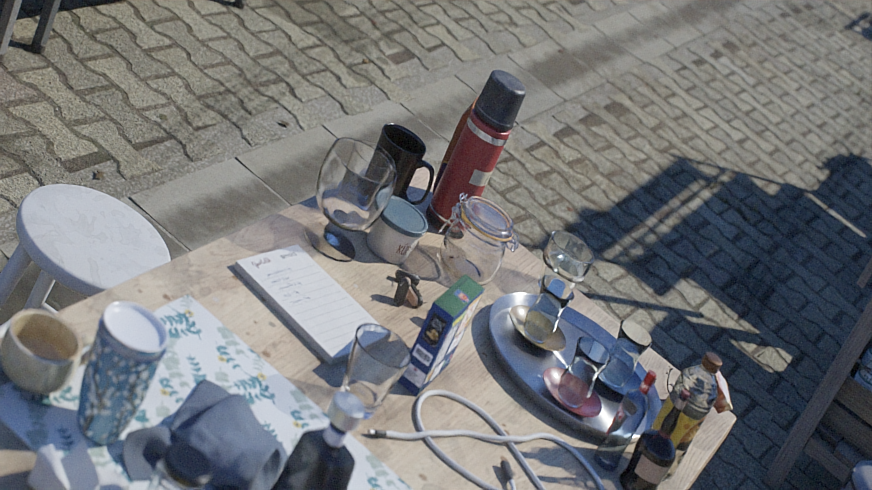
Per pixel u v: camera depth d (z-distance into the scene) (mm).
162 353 1770
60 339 1860
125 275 2726
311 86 4925
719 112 6815
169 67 4548
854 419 4246
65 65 4243
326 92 4956
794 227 6112
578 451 2324
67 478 1697
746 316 5183
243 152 4366
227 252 2281
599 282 4827
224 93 4590
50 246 2683
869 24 9811
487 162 2622
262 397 2034
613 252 5063
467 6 6278
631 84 6542
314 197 2548
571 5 6990
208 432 1840
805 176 6699
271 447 1861
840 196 6724
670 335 4781
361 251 2482
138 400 1775
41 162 3797
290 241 2396
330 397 2116
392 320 2359
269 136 4510
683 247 5387
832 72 8371
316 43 5223
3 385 1803
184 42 4724
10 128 3851
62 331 1855
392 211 2492
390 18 5738
